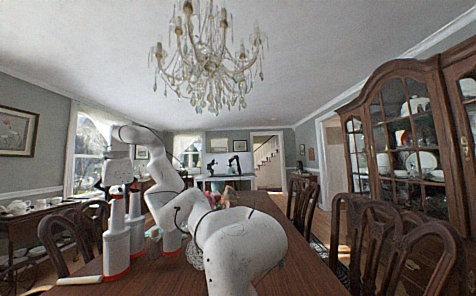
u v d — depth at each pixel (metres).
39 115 1.538
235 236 0.232
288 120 3.805
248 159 3.666
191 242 0.710
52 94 1.691
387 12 0.941
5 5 0.750
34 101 1.514
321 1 0.881
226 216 0.340
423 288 0.921
